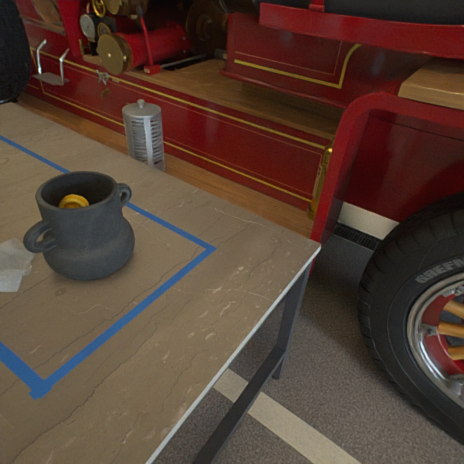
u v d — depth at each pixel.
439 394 1.328
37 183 1.265
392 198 1.327
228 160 1.728
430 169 1.205
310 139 1.427
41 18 2.106
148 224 1.125
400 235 1.132
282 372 1.522
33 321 0.827
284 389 1.493
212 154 1.770
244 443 1.327
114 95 1.982
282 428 1.375
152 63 1.762
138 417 0.677
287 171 1.562
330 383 1.526
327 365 1.590
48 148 1.467
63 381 0.723
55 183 0.890
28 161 1.377
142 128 1.560
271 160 1.583
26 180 1.275
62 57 1.956
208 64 1.993
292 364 1.583
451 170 1.171
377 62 1.147
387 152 1.258
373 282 1.243
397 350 1.329
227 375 1.525
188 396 0.713
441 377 1.307
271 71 1.364
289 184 1.588
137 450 0.636
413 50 0.916
